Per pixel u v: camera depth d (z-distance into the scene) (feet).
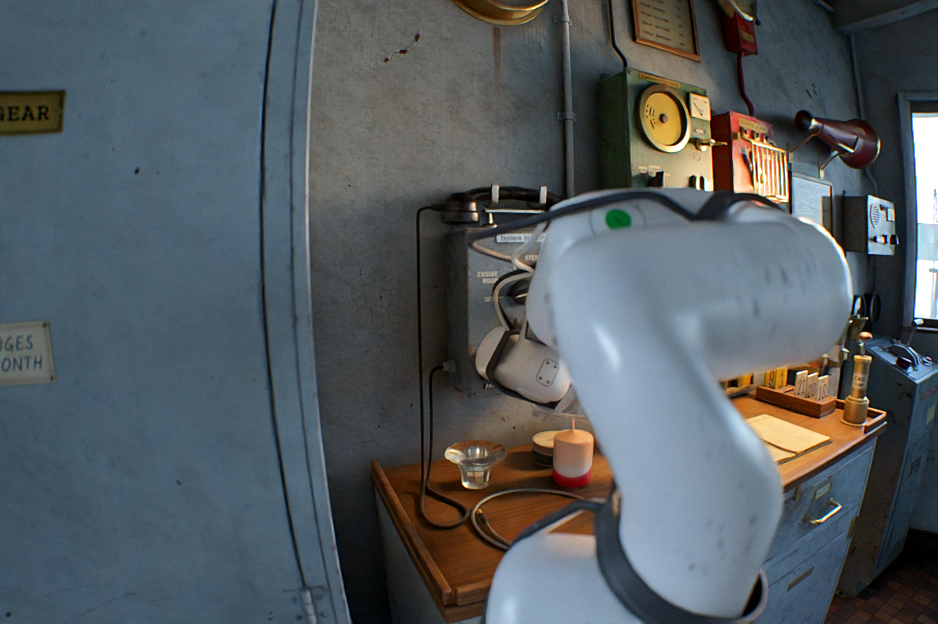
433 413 3.158
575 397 2.235
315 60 2.616
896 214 5.178
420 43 2.851
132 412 1.068
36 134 0.876
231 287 1.155
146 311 1.067
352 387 2.932
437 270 3.068
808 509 2.857
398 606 2.781
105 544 1.038
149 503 1.096
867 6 4.247
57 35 0.862
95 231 0.985
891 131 5.037
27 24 0.830
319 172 2.719
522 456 3.230
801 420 3.520
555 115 3.275
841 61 4.850
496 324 2.829
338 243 2.811
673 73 3.664
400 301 2.997
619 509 0.933
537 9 3.123
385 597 3.154
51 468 0.966
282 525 1.259
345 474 2.965
